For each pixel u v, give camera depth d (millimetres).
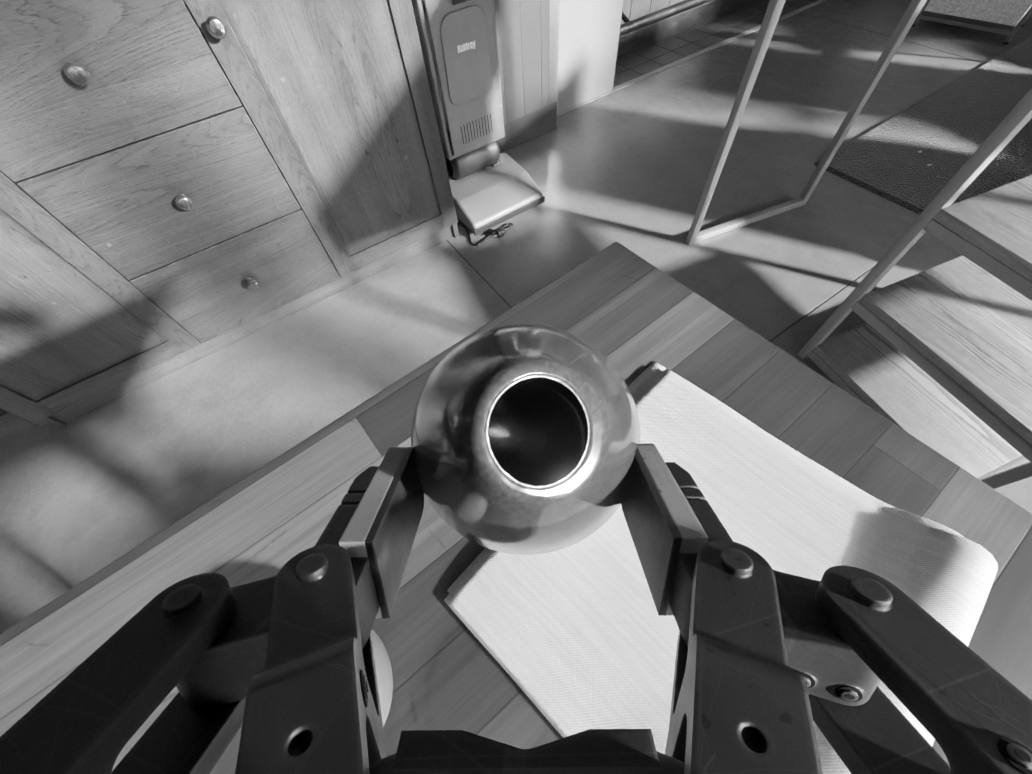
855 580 65
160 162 903
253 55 875
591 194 1619
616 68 2179
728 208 1520
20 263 893
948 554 196
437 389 90
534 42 1578
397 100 1092
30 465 1140
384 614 86
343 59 967
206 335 1229
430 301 1370
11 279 902
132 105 820
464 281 1409
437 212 1398
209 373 1270
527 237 1509
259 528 243
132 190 909
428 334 1295
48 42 713
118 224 935
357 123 1076
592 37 1804
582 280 332
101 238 935
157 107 842
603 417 80
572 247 1464
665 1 2146
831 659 64
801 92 1924
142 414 1206
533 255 1455
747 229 1454
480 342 95
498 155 1548
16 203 823
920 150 1609
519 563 218
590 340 300
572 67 1848
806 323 1222
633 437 99
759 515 224
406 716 191
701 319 303
